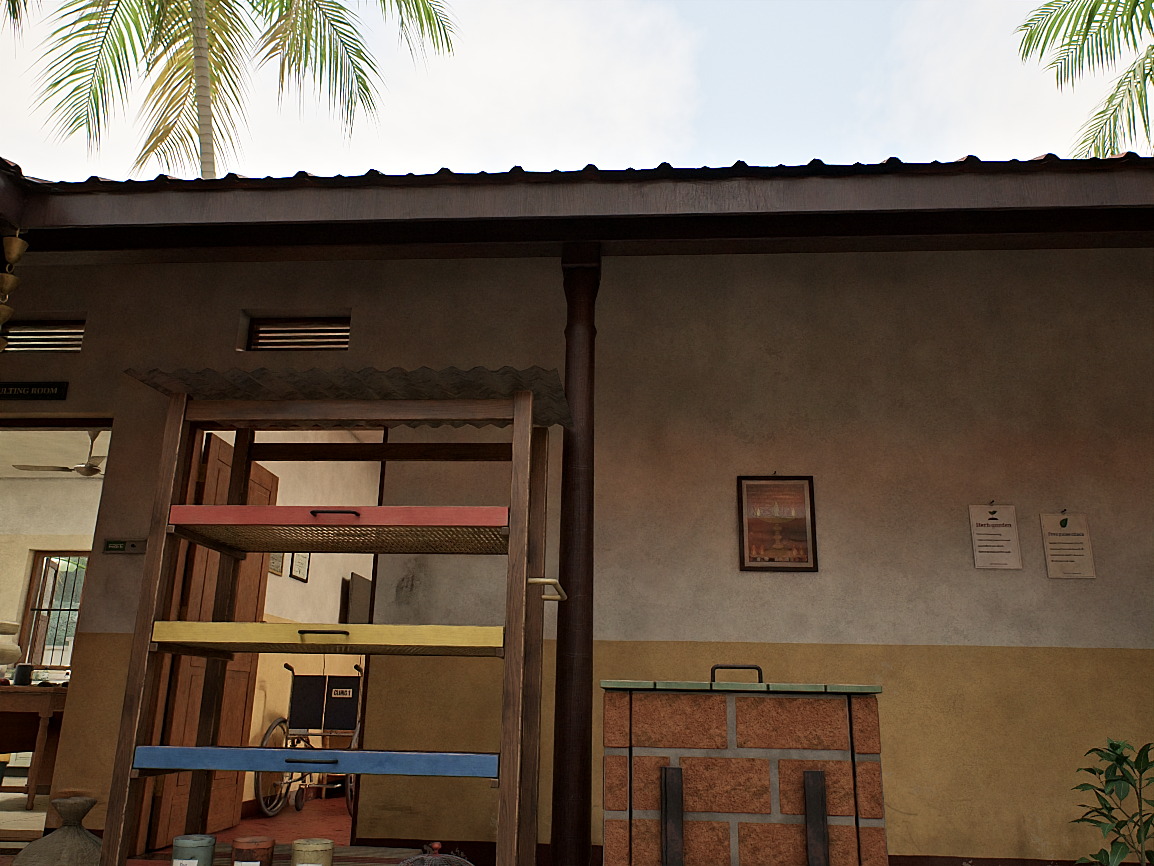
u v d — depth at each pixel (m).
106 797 4.266
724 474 4.494
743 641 4.262
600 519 4.475
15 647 0.779
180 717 4.628
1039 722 4.071
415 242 3.423
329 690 6.050
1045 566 4.260
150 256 3.552
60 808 2.572
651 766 2.279
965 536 4.326
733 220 3.355
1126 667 4.110
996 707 4.102
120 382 4.871
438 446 3.076
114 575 4.570
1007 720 4.083
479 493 4.556
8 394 4.883
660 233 3.361
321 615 7.132
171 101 15.403
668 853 2.192
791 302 4.727
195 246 3.486
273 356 4.851
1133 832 3.921
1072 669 4.124
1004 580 4.256
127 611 4.512
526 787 2.736
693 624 4.300
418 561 4.479
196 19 14.292
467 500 4.550
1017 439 4.440
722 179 2.923
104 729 4.357
